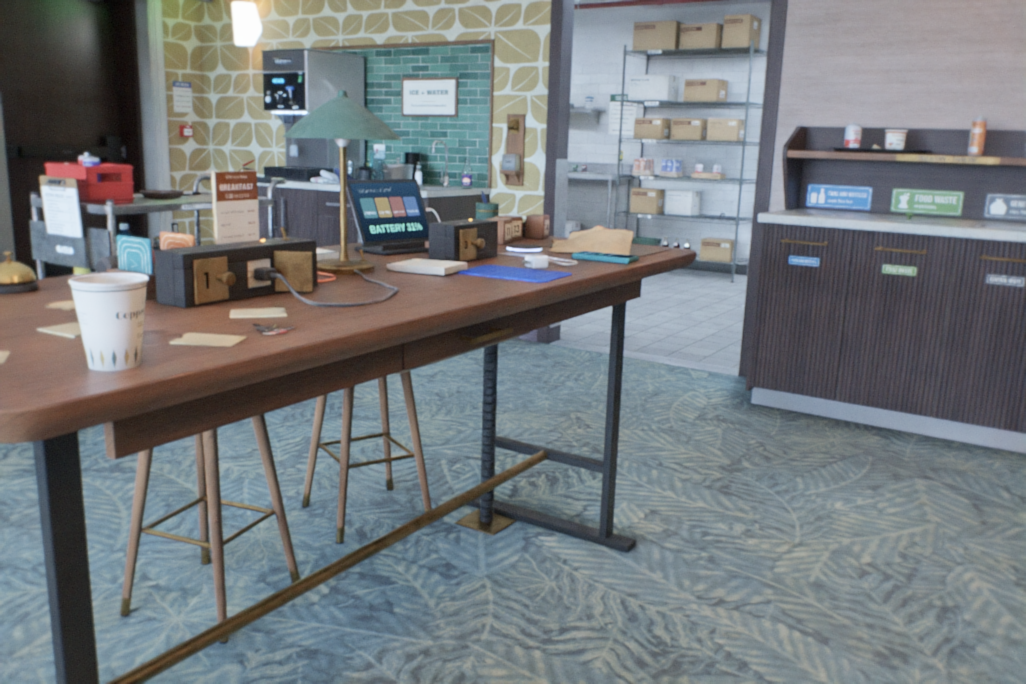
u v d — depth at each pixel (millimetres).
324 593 2339
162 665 1590
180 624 2169
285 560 2514
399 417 3840
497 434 3655
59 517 1144
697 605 2334
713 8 8221
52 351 1161
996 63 3846
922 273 3632
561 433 3692
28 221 6011
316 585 1912
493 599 2335
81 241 3168
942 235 3583
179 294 1473
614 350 2538
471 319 1598
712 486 3161
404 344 1592
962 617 2310
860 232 3738
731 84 8250
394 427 3705
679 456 3459
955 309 3587
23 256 6017
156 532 2160
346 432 2605
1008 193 3886
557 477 3203
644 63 8678
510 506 2881
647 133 8269
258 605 1786
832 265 3822
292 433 3591
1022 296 3449
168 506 2853
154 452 3330
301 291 1631
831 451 3567
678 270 8691
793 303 3945
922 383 3703
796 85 4318
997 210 3916
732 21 7686
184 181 6623
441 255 2112
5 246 5552
